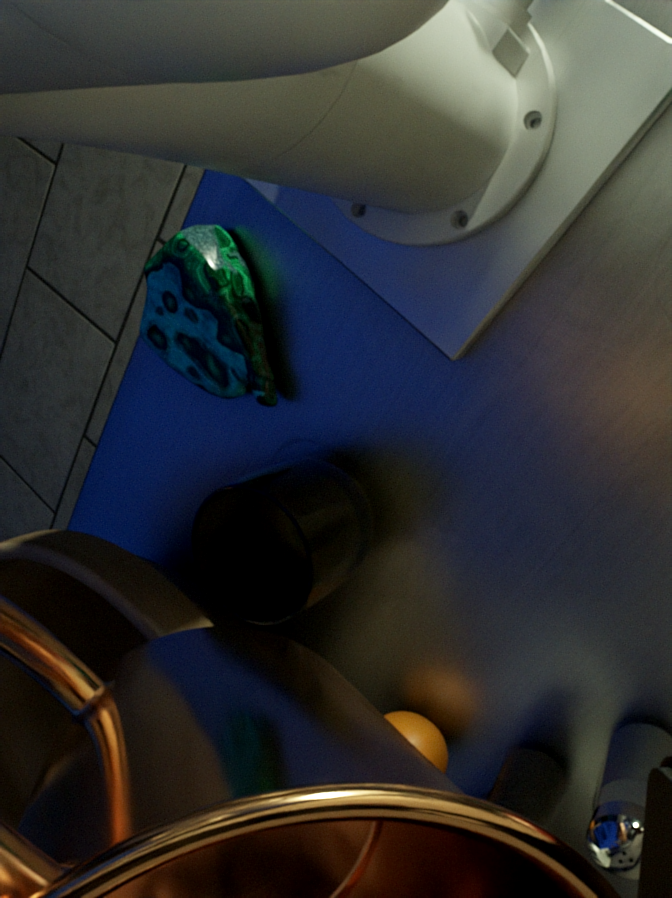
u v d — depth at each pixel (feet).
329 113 0.634
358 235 1.191
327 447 1.363
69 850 0.237
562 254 1.066
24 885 0.200
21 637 0.396
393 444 1.288
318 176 0.758
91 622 1.676
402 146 0.776
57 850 0.244
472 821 0.217
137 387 1.593
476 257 1.095
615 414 1.076
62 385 6.189
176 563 1.648
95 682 0.427
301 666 0.432
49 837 0.262
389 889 0.473
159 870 0.485
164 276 1.337
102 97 0.515
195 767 0.263
